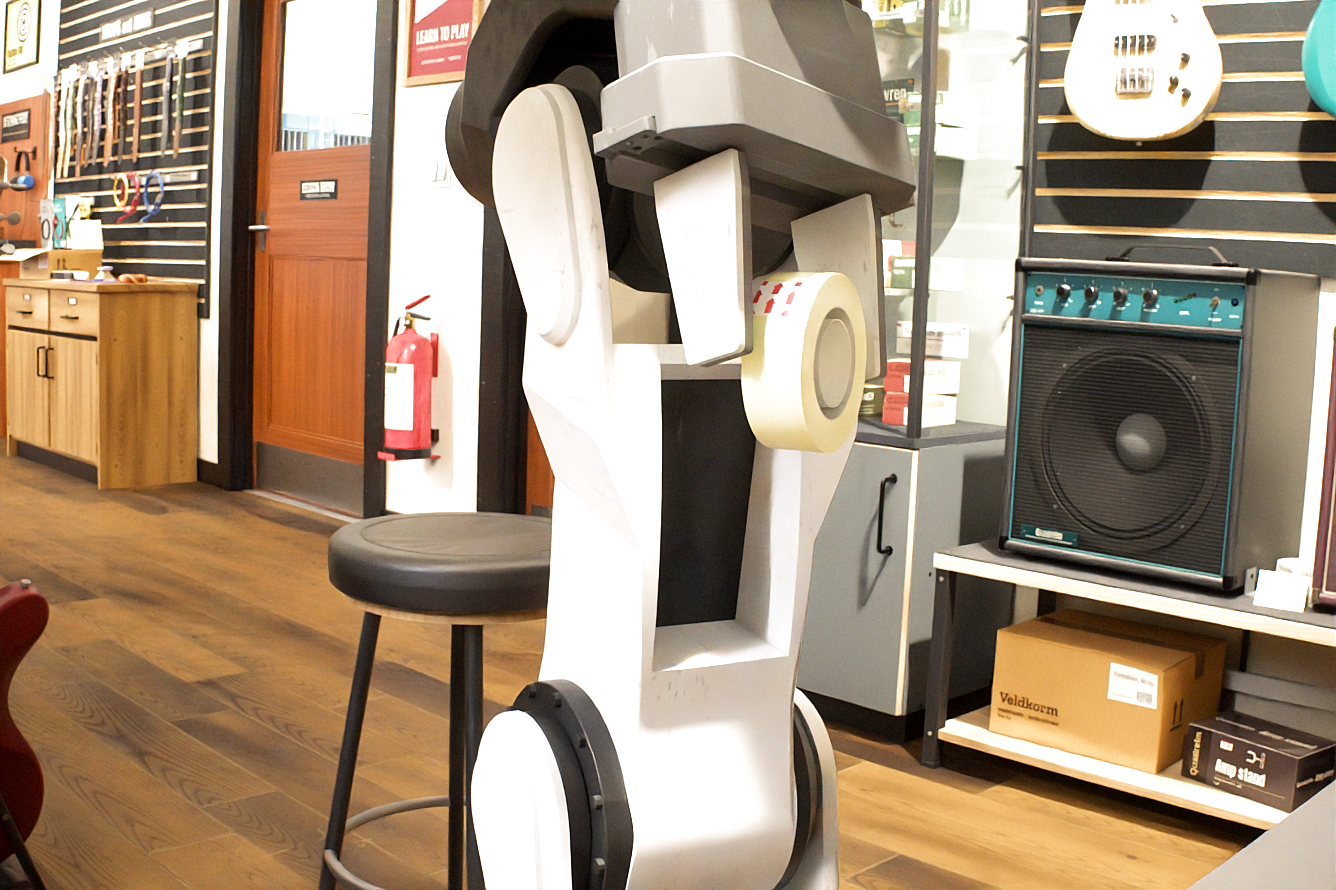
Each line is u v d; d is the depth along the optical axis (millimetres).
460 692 1903
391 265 4691
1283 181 2576
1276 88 2570
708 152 443
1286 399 2396
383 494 4780
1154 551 2415
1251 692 2665
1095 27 2706
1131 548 2447
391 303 4703
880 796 2558
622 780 741
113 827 2238
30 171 6986
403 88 4596
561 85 775
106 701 2884
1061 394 2531
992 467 2939
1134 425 2430
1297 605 2243
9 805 1828
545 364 750
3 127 7251
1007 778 2659
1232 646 2727
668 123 409
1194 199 2712
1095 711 2530
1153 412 2402
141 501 5235
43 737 2635
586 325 706
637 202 716
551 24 772
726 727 762
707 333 423
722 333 419
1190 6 2558
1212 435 2326
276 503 5324
